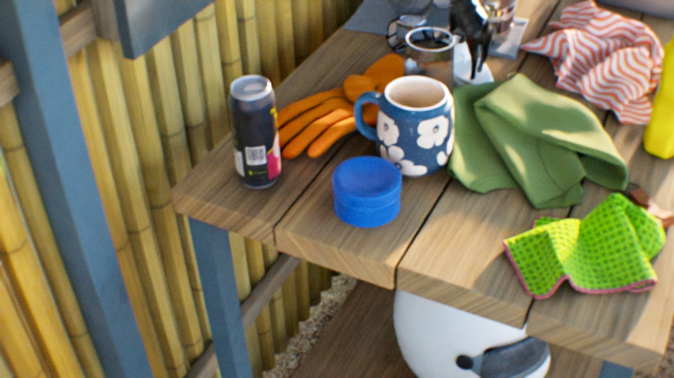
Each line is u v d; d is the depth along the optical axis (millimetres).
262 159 958
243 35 1248
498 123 1059
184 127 1186
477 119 1073
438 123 948
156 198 1147
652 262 879
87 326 1047
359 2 1592
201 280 1104
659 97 985
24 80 776
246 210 963
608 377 848
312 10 1432
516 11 1367
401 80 991
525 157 1016
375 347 1610
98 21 866
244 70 1290
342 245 913
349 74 1203
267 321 1630
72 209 885
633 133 1078
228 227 984
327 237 924
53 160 837
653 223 884
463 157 1011
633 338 793
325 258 928
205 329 1411
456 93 1101
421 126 943
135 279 1140
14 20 726
